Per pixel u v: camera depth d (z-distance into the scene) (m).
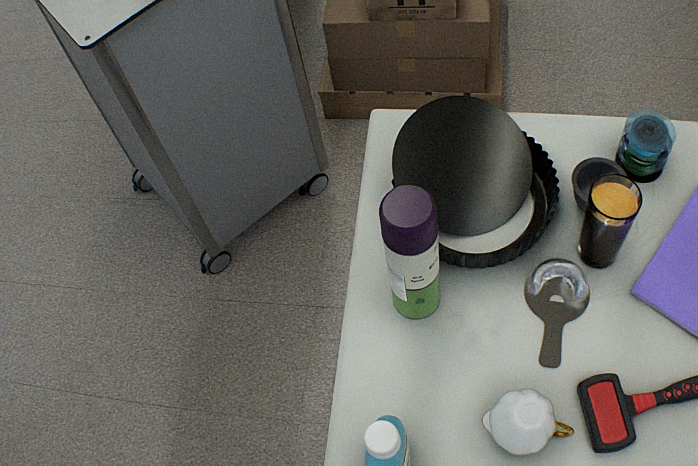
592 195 0.876
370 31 1.774
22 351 1.830
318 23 2.341
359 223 1.046
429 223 0.763
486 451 0.850
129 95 1.283
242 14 1.359
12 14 2.646
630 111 2.001
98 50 1.168
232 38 1.383
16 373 1.797
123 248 1.966
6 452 1.677
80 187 2.105
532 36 2.200
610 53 2.128
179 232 1.970
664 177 1.021
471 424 0.870
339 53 1.855
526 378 0.892
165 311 1.845
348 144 2.057
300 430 1.637
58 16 1.195
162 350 1.787
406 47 1.812
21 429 1.708
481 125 1.031
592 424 0.832
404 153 1.021
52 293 1.917
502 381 0.895
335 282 1.831
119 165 2.128
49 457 1.661
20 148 2.231
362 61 1.875
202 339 1.791
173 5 1.227
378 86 1.955
